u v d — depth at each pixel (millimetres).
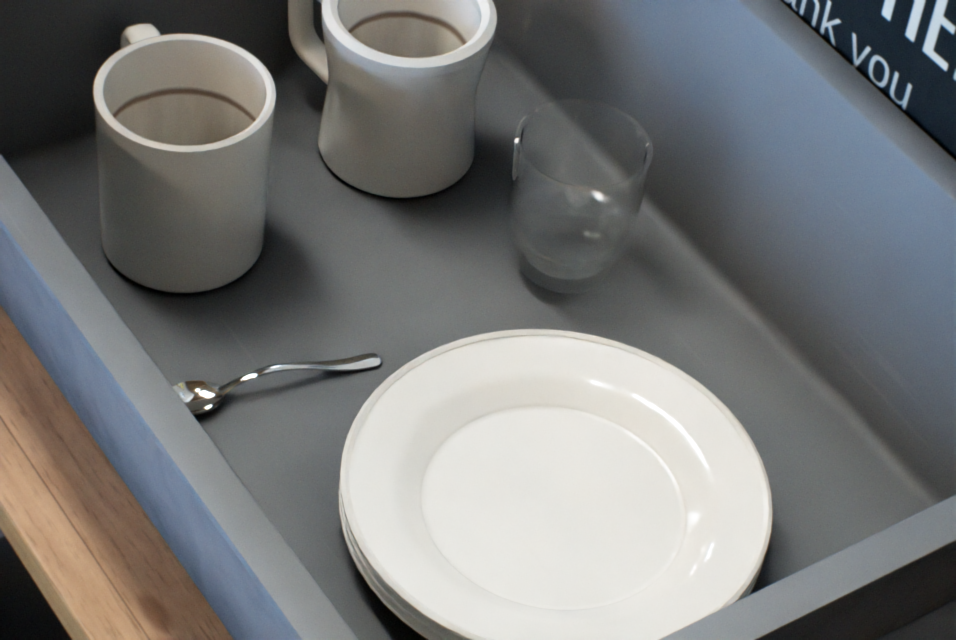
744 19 1169
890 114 1119
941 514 953
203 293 1191
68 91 1238
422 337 1184
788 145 1165
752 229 1202
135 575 1073
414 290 1206
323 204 1243
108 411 1065
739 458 1106
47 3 1201
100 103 1133
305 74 1312
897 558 935
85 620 1053
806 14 1163
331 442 1132
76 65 1231
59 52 1221
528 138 1292
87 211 1223
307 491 1110
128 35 1193
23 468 1109
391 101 1203
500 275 1219
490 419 1125
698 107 1213
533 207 1256
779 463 1148
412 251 1225
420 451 1102
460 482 1097
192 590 1070
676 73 1221
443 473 1100
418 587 1039
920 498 1140
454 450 1110
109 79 1156
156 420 949
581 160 1284
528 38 1318
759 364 1192
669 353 1192
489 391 1129
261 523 919
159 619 1057
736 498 1091
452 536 1075
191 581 1073
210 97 1196
